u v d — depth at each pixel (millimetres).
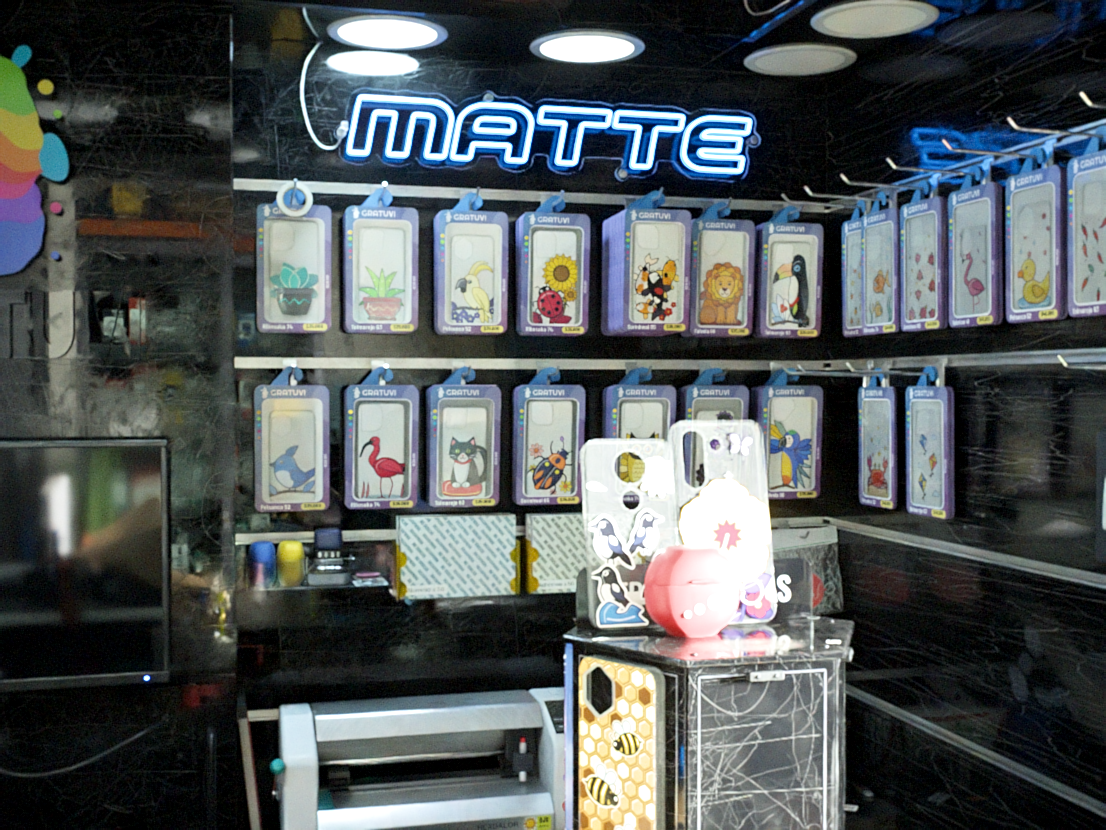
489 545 2119
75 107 1788
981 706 1865
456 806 1927
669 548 982
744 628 1010
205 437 1844
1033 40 1737
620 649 936
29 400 1781
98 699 1814
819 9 1897
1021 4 1763
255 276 2062
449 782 2033
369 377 2065
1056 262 1656
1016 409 1779
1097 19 1612
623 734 929
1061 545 1687
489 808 1934
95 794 1816
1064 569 1681
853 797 2142
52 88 1759
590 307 2211
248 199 2056
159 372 1826
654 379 2245
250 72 2052
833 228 2299
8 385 1773
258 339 2065
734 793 910
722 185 2270
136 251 1814
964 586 1905
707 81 2258
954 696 1933
